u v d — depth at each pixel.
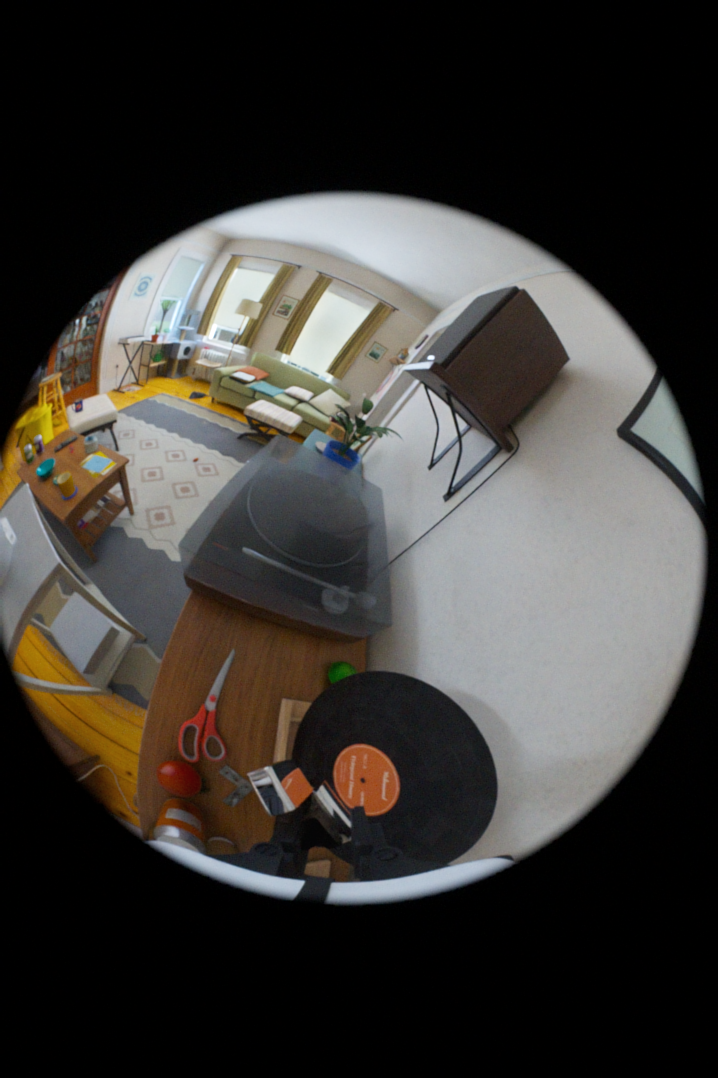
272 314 1.666
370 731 0.184
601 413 0.119
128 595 0.692
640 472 0.073
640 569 0.073
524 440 0.273
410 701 0.181
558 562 0.180
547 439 0.225
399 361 1.726
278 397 2.098
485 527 0.318
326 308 1.664
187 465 1.352
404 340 1.982
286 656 0.340
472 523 0.349
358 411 2.949
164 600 0.818
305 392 2.355
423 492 0.542
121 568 0.722
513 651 0.193
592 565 0.135
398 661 0.370
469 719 0.129
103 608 0.329
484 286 0.557
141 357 1.180
